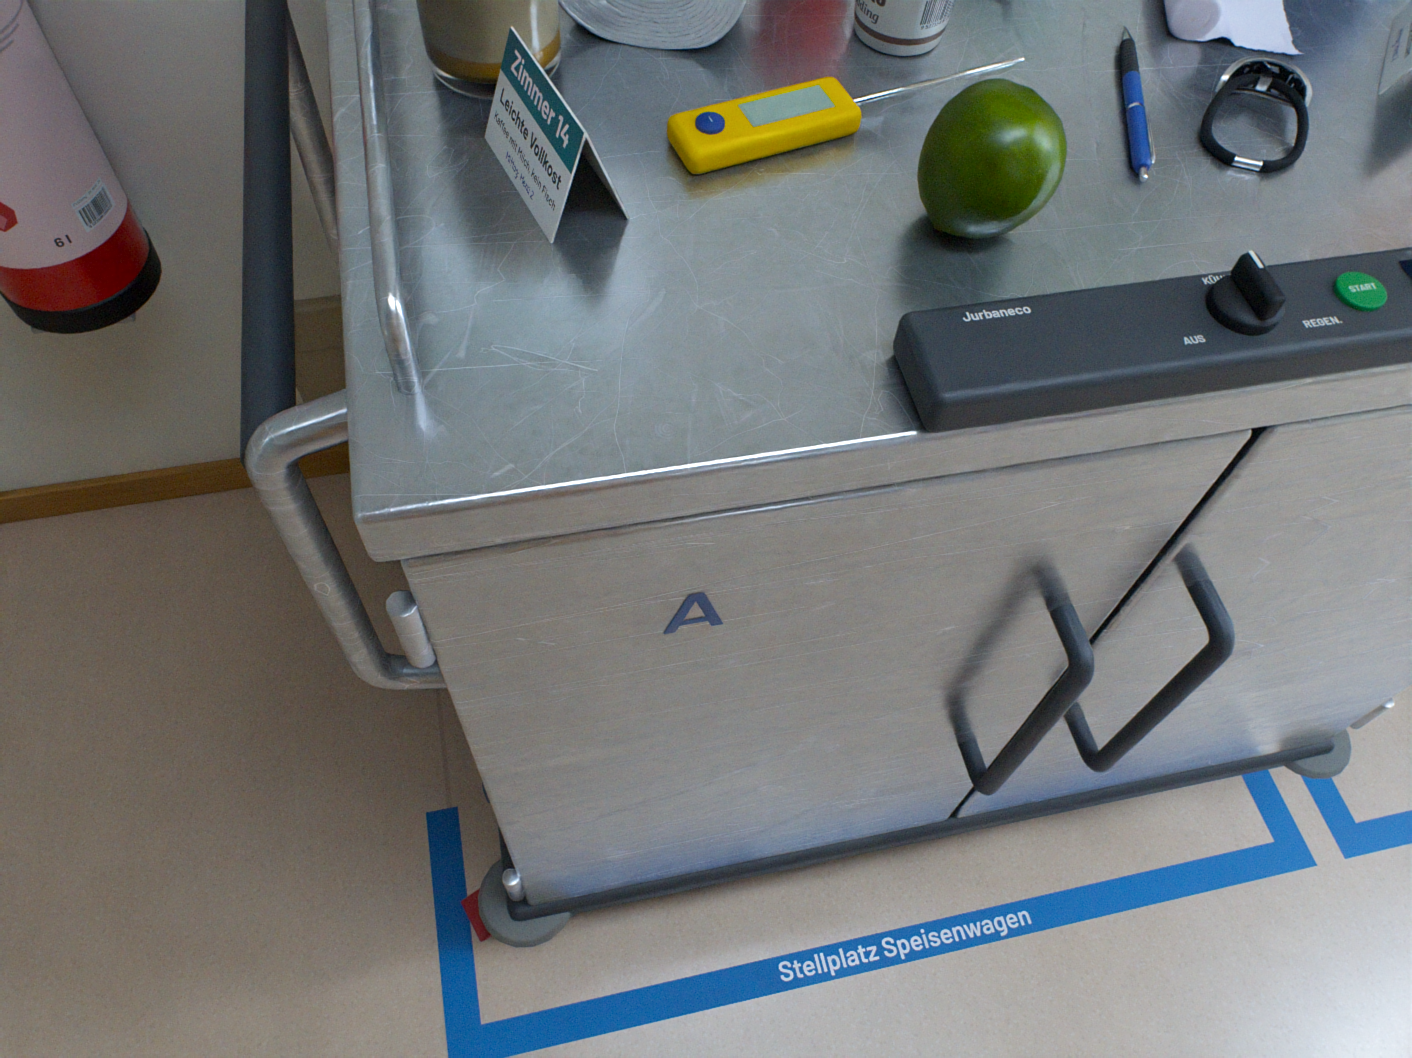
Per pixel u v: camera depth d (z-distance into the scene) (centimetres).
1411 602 84.3
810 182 57.8
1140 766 110.1
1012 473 54.0
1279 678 94.2
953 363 47.9
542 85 52.4
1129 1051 124.7
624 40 63.3
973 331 49.0
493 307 51.9
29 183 95.4
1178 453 55.9
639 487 47.6
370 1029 122.1
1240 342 49.4
